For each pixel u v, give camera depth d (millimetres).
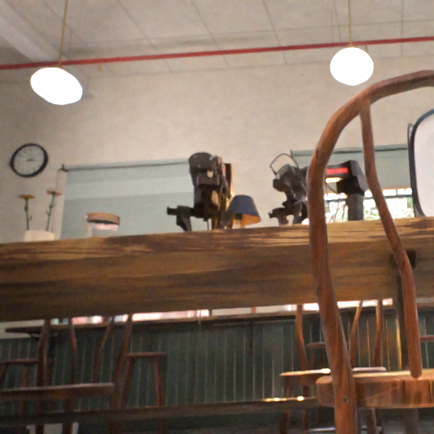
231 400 4173
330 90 4840
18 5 3948
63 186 4678
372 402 652
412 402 631
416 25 4459
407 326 648
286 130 4752
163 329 4326
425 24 4453
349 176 1697
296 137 4732
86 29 4263
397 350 4233
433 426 3430
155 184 4638
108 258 943
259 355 4255
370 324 4291
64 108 4873
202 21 4249
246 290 1414
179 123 4800
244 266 1087
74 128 4818
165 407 1289
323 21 4337
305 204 1396
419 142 1120
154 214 4561
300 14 4234
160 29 4317
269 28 4385
